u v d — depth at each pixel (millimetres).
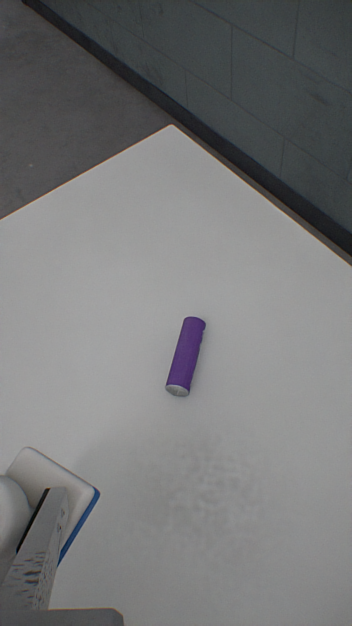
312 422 390
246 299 453
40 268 494
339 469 369
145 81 1899
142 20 1700
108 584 344
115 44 1946
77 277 484
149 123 1880
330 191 1407
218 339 435
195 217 509
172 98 1824
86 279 482
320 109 1266
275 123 1438
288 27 1203
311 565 339
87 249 501
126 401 413
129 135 1855
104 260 492
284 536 350
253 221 500
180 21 1533
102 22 1933
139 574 346
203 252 485
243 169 1688
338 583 332
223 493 369
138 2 1659
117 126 1889
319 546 344
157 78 1832
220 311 449
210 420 398
